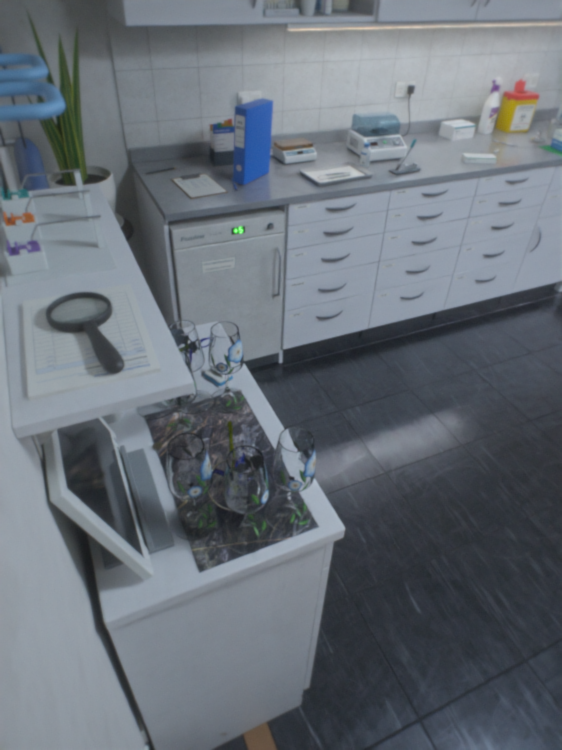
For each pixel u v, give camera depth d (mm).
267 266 2302
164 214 1951
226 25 2193
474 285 2972
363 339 2918
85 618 752
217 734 1380
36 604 455
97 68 2102
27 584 440
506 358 2829
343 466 2213
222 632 1035
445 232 2632
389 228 2466
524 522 2032
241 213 2167
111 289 768
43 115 447
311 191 2167
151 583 871
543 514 2064
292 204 2175
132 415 1167
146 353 656
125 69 2137
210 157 2389
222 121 2419
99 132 2242
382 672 1599
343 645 1655
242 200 2069
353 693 1551
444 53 2673
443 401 2547
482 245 2802
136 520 920
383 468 2213
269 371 2673
